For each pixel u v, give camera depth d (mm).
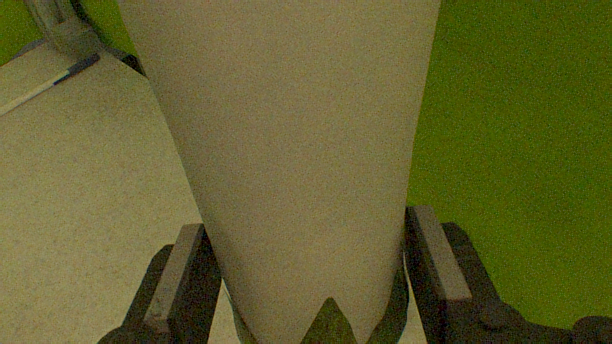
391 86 90
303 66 81
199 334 109
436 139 291
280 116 85
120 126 499
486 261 346
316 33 78
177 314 96
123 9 91
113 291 380
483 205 307
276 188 93
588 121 218
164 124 499
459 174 298
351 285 105
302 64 81
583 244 257
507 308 86
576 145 230
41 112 518
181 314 98
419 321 355
